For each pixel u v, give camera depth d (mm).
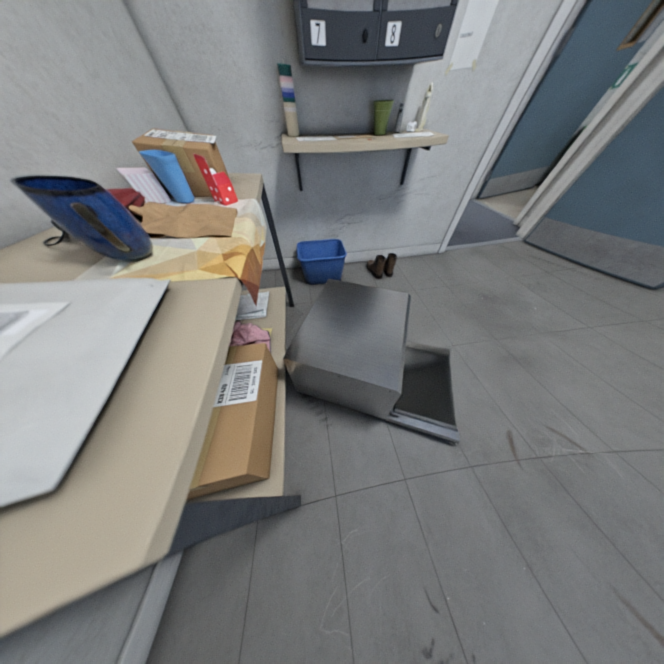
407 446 908
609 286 1657
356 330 866
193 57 1046
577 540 771
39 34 619
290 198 1461
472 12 1120
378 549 720
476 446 918
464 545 736
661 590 737
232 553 718
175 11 985
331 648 626
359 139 1143
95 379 228
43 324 251
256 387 645
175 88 1092
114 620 565
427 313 1475
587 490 854
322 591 672
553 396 1081
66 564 171
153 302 319
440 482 833
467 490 822
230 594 675
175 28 1005
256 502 369
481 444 924
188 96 1109
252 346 754
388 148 1116
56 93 602
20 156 498
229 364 701
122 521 180
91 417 212
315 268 1554
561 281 1713
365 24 878
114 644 571
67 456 193
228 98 1123
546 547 753
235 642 635
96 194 358
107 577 165
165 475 196
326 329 868
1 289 291
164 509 184
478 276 1781
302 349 797
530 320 1431
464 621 657
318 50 890
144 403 239
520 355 1240
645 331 1370
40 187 367
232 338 992
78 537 178
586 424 1003
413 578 690
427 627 647
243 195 725
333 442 913
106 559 170
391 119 1276
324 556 709
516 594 692
